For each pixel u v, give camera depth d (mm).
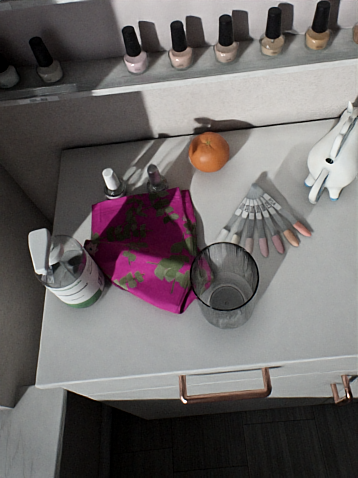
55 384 560
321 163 625
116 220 675
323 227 642
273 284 603
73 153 759
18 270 816
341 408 1233
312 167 644
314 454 1185
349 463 1172
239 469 1182
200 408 1038
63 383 560
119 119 718
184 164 725
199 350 565
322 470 1168
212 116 729
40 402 745
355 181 678
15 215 830
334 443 1194
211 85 668
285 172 699
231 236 647
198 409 1055
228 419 1242
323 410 1234
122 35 537
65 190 719
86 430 1085
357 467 1168
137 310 601
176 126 744
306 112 738
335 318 571
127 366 563
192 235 641
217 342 568
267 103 712
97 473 1142
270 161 713
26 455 709
